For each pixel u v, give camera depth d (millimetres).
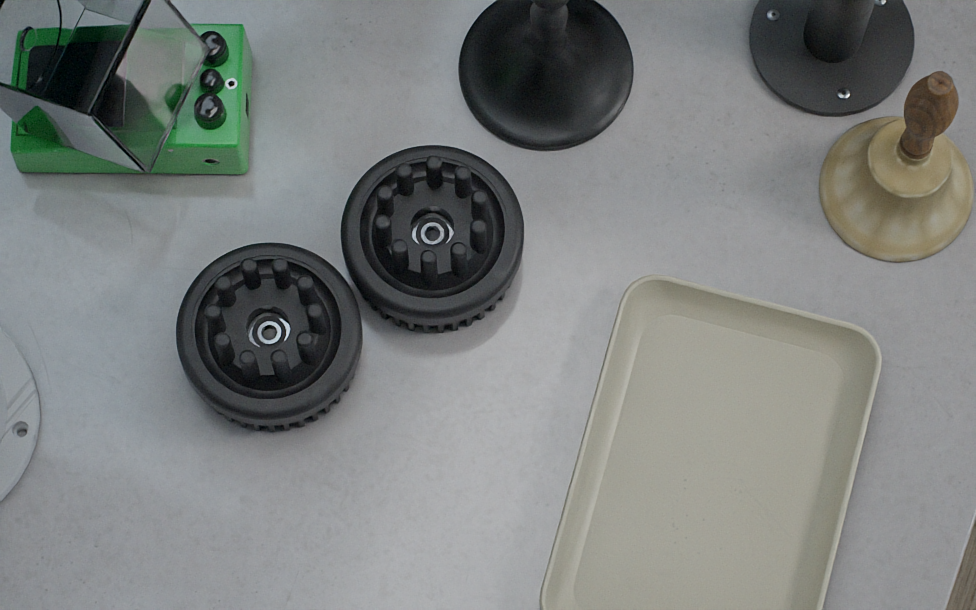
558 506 1421
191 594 1409
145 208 1468
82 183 1473
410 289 1418
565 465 1427
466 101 1482
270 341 1413
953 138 1477
